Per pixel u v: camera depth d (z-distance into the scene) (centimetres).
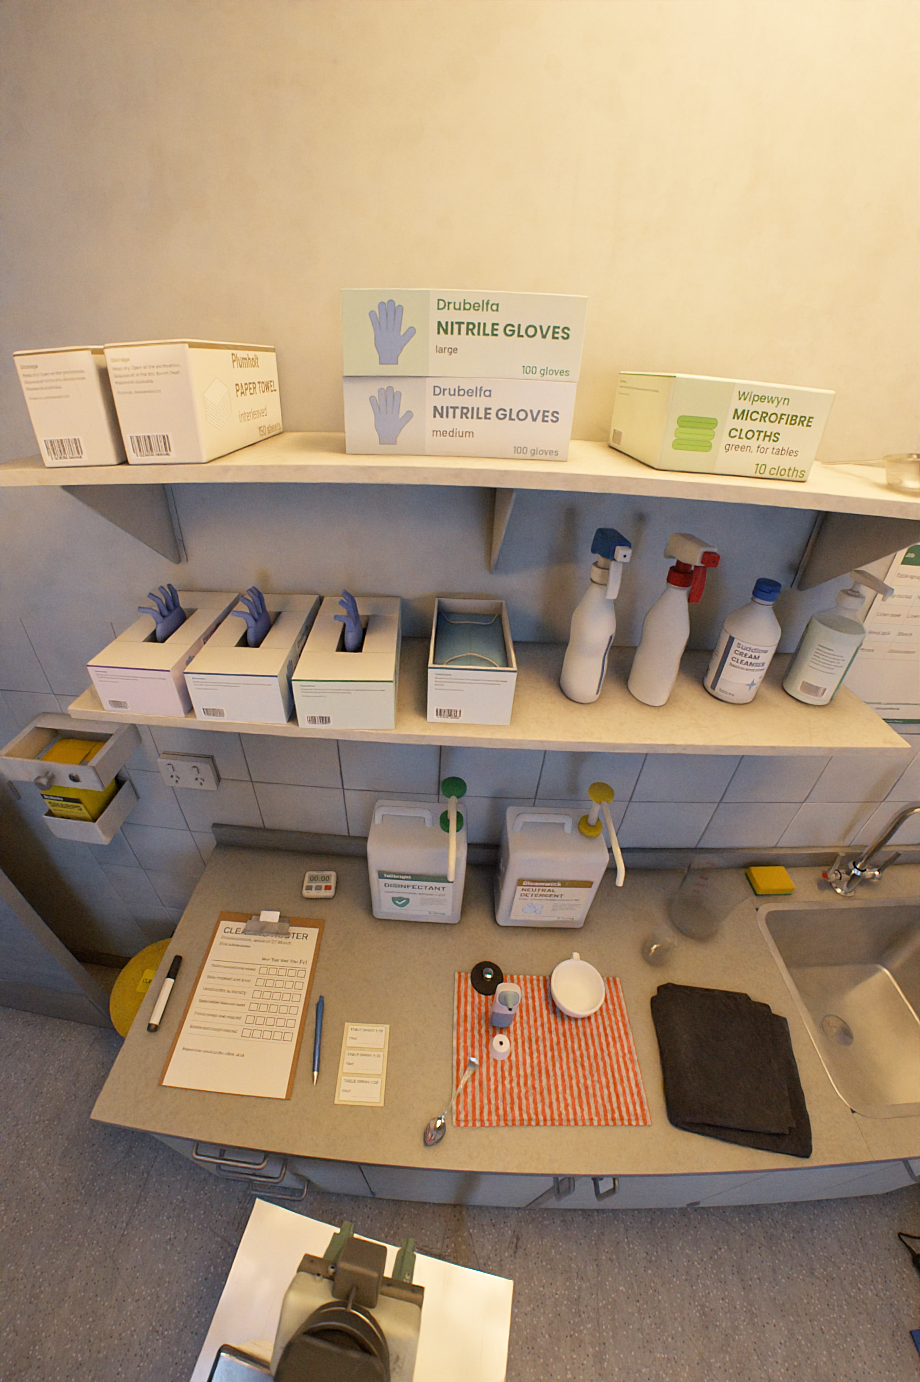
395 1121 66.7
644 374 47.4
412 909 92.2
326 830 108.0
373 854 84.2
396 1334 24.2
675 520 67.8
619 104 44.3
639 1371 82.5
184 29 42.2
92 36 42.4
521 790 97.7
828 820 99.3
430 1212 108.6
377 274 54.4
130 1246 98.5
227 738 95.0
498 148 47.2
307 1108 67.7
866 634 74.6
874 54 39.5
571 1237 103.8
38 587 79.5
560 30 41.3
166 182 49.8
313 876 103.0
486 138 46.8
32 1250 95.1
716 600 73.8
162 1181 110.6
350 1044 75.9
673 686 68.7
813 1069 70.4
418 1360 48.9
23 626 84.3
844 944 103.1
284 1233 59.6
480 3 40.6
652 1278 96.1
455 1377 47.6
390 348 42.7
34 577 78.5
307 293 55.8
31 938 109.4
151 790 105.5
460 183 49.2
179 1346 84.5
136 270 54.7
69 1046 136.6
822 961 106.9
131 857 120.9
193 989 82.0
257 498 69.7
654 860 105.3
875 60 39.8
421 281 54.6
